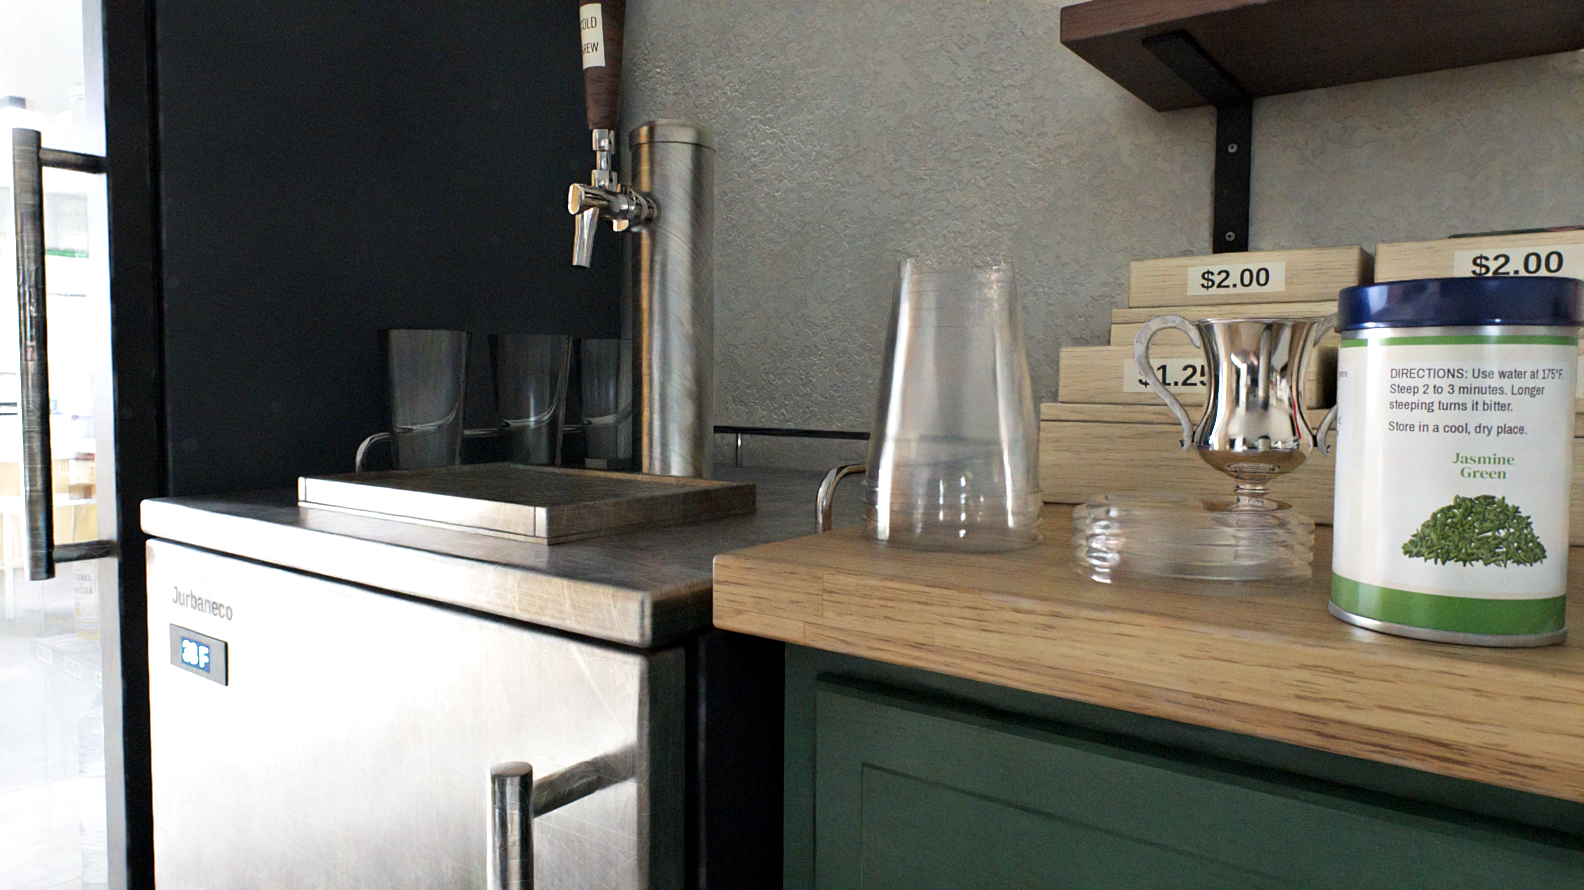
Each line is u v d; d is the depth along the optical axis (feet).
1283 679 1.113
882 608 1.422
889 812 1.575
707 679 1.771
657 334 2.952
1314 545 1.736
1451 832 1.144
